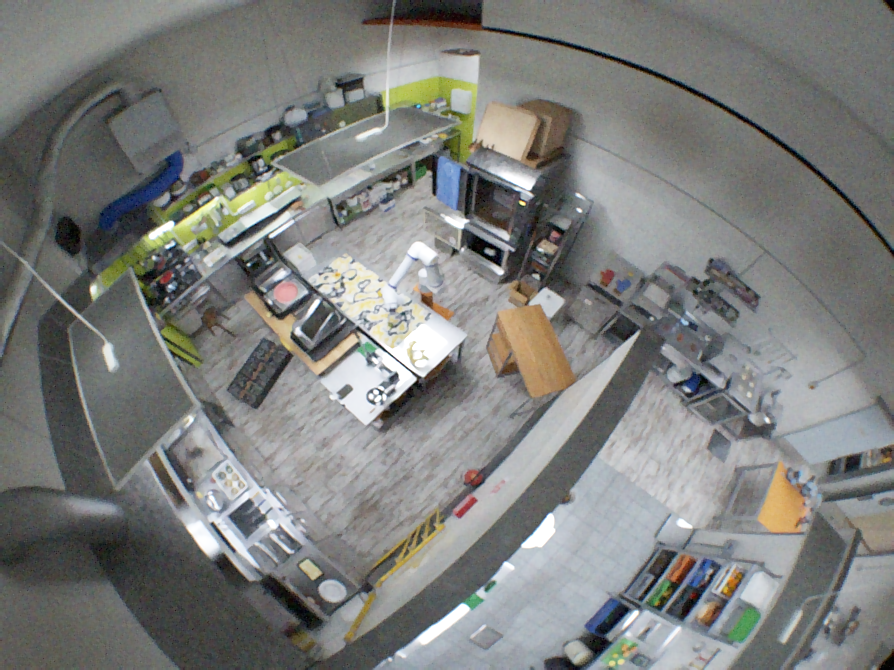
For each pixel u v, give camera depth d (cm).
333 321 296.8
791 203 164.5
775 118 126.0
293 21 241.1
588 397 168.5
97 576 75.0
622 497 320.0
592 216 358.3
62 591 44.8
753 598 114.3
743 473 297.3
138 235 245.9
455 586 103.0
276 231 432.8
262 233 417.8
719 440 344.1
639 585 247.8
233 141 327.1
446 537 170.9
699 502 304.3
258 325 438.6
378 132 184.1
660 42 147.6
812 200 144.3
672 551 275.8
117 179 234.4
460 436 364.8
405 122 194.6
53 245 158.7
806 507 183.9
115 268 299.4
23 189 119.7
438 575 109.7
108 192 234.3
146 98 170.5
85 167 189.6
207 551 104.2
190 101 240.8
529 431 273.3
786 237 188.3
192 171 312.0
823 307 186.9
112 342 109.3
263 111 325.2
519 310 334.8
